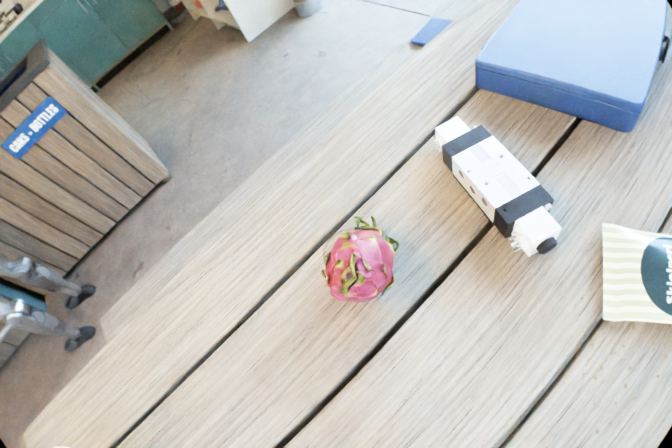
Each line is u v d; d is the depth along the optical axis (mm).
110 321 906
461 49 551
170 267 930
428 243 403
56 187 1478
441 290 371
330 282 330
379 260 337
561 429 272
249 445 352
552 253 350
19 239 1470
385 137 507
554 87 405
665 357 265
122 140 1576
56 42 2470
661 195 335
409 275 391
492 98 479
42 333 1320
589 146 394
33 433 447
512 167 371
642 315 281
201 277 489
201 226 968
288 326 408
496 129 451
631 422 252
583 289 322
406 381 337
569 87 390
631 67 370
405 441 310
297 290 428
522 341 320
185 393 407
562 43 424
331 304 405
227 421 373
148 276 941
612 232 330
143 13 2791
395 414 325
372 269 327
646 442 236
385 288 356
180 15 3061
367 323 380
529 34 451
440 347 343
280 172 972
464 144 407
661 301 275
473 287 361
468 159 395
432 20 1075
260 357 400
